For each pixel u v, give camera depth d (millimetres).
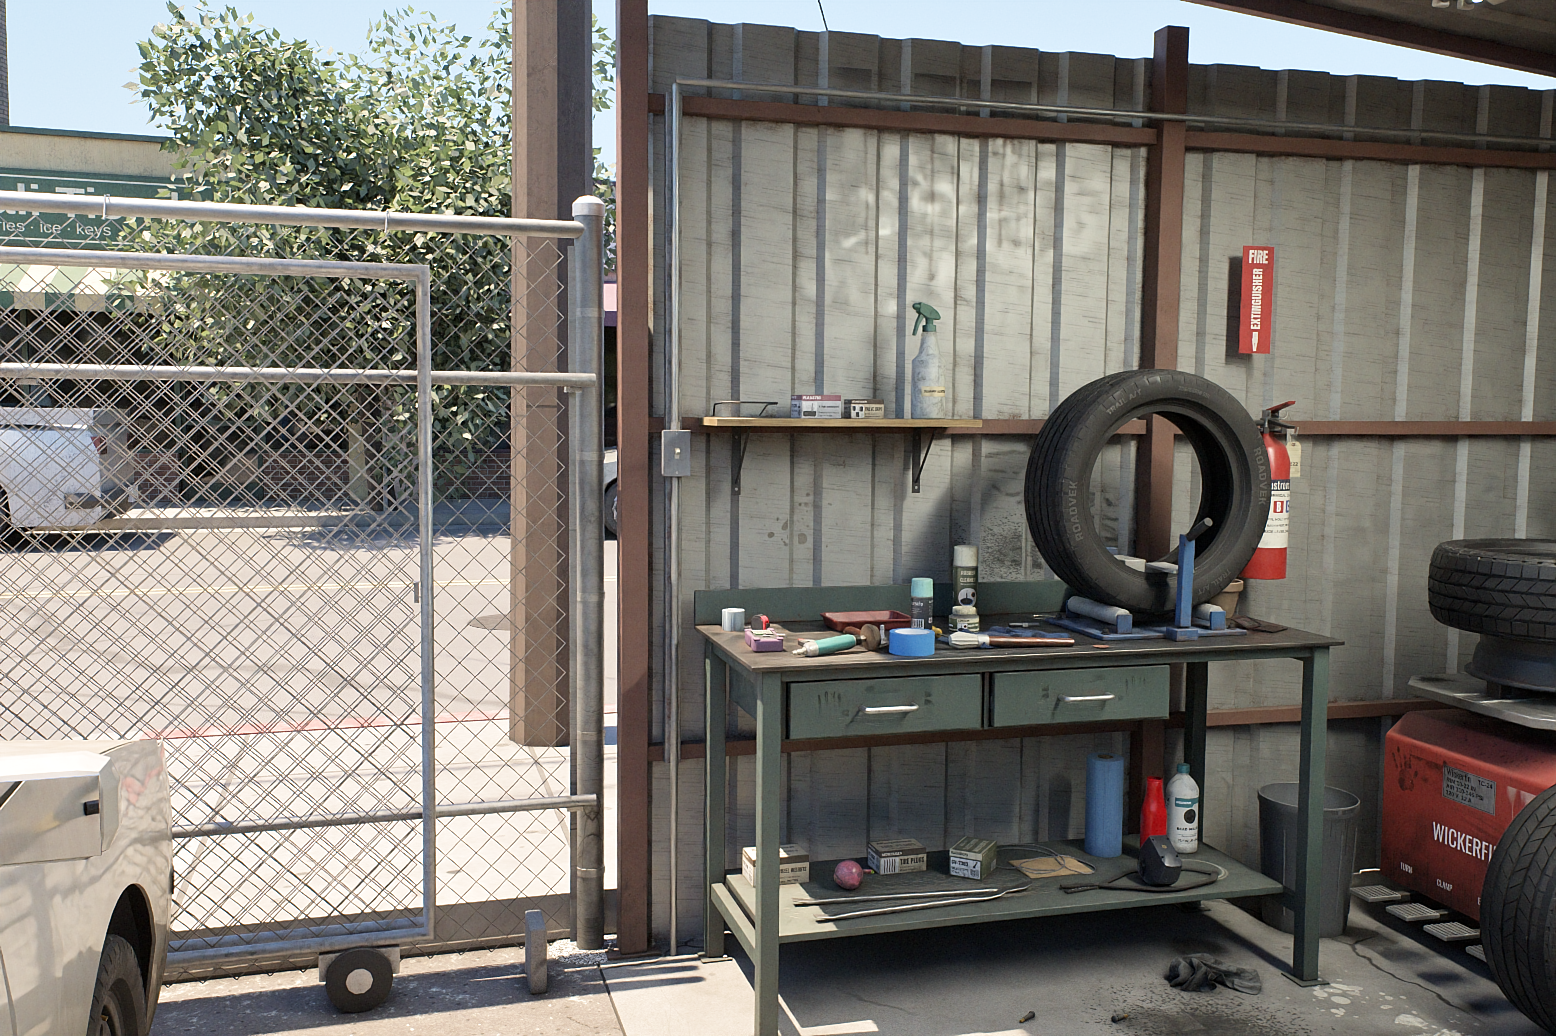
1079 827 3927
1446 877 3538
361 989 3183
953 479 3753
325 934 3232
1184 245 3891
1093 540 3346
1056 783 3894
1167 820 3718
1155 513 3831
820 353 3603
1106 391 3313
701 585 3555
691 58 3436
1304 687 3373
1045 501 3332
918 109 3614
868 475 3659
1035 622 3498
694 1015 3181
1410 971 3492
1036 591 3722
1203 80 3864
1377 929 3767
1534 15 3852
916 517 3708
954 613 3373
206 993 3295
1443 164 4081
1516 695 3437
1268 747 4082
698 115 3441
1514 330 4228
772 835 2982
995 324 3726
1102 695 3196
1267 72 3918
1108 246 3809
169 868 2487
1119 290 3846
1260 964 3515
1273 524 3779
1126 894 3380
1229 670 4023
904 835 3776
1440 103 4060
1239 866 3600
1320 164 3966
